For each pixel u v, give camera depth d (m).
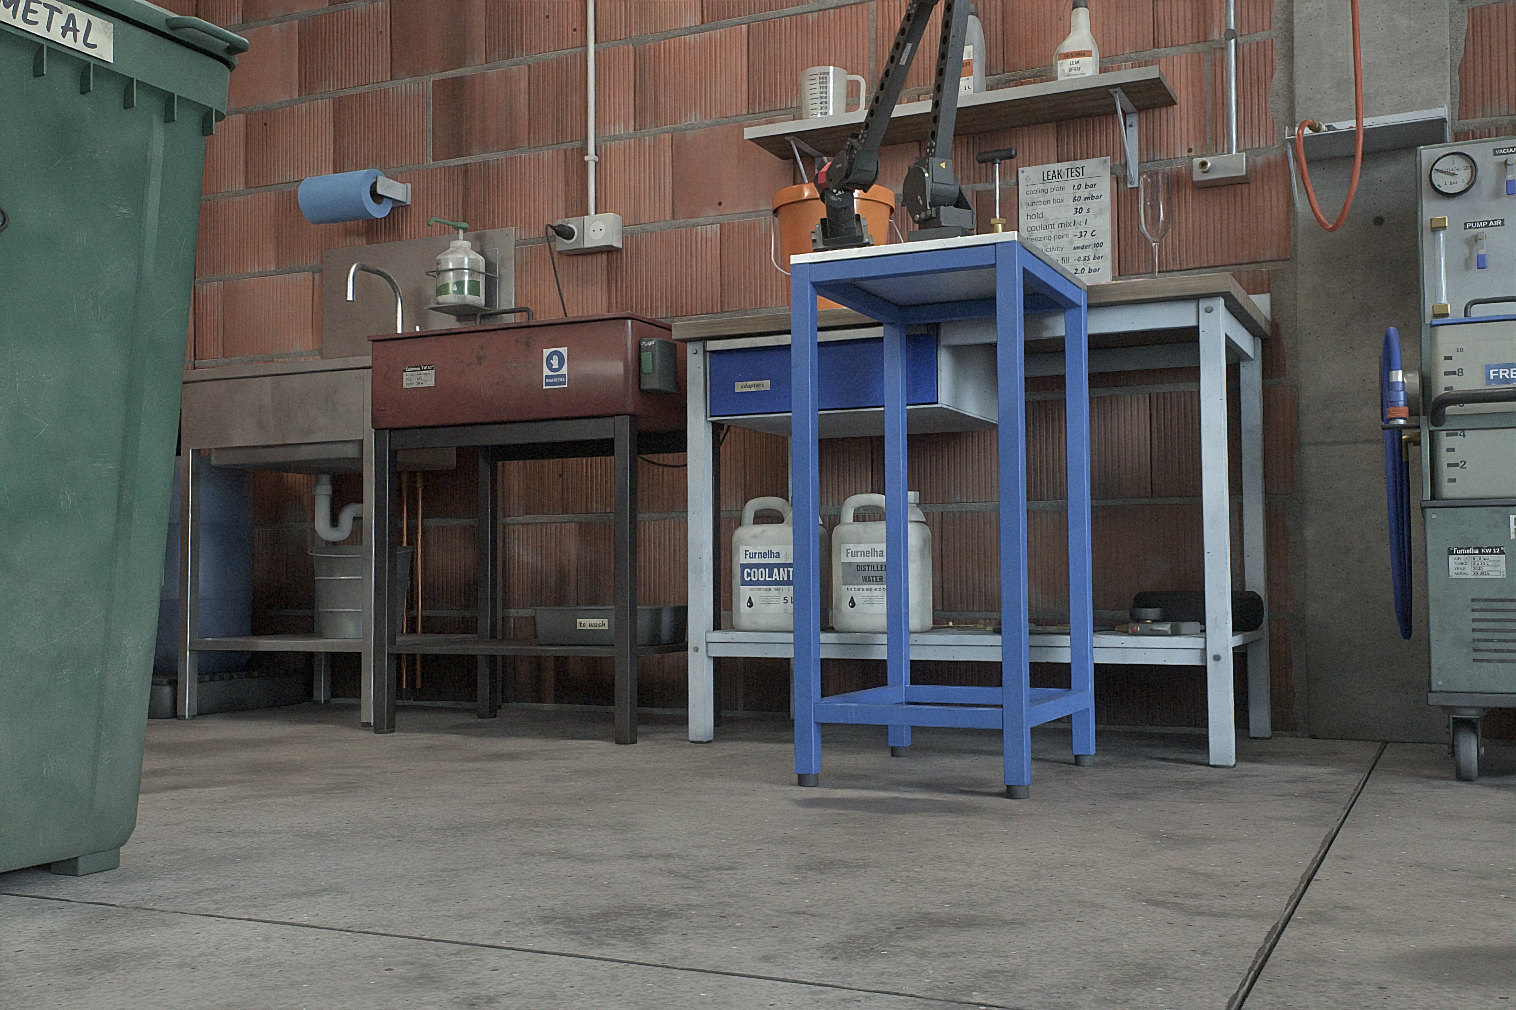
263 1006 1.220
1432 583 2.469
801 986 1.261
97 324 1.753
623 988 1.259
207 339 4.563
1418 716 3.073
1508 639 2.420
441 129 4.222
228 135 4.561
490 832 2.045
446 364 3.351
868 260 2.462
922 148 3.607
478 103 4.172
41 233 1.683
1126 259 3.386
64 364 1.714
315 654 4.255
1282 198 3.250
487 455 3.781
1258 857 1.832
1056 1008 1.194
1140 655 2.762
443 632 4.143
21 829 1.686
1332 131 3.008
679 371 3.343
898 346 2.899
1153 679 3.320
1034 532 3.449
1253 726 3.154
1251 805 2.246
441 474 4.171
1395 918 1.507
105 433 1.767
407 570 3.839
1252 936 1.431
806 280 2.506
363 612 3.574
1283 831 2.018
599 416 3.203
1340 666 3.139
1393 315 3.126
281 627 4.390
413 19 4.280
